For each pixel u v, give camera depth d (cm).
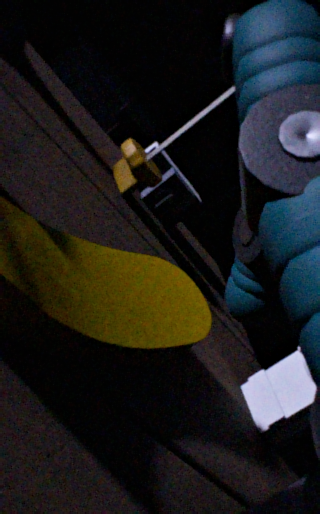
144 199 50.1
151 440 20.8
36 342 16.9
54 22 244.4
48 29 245.7
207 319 28.8
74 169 36.0
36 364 17.1
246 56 5.6
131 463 18.4
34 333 16.3
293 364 36.8
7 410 14.4
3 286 13.8
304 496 17.8
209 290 51.4
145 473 18.8
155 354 23.9
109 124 161.0
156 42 211.8
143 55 195.4
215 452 26.0
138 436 20.1
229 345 43.8
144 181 42.9
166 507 18.6
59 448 15.4
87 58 157.8
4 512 12.1
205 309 29.3
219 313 48.6
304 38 5.5
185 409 26.1
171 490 19.7
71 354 18.6
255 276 8.7
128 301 23.9
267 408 35.4
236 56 5.8
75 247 22.8
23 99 35.8
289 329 10.1
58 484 14.4
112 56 249.9
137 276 26.5
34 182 27.5
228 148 291.8
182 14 249.2
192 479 21.8
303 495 17.9
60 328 16.5
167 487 19.6
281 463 35.1
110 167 46.9
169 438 22.4
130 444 19.2
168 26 251.3
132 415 20.9
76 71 158.0
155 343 23.4
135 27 226.4
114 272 24.7
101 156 46.4
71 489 14.7
